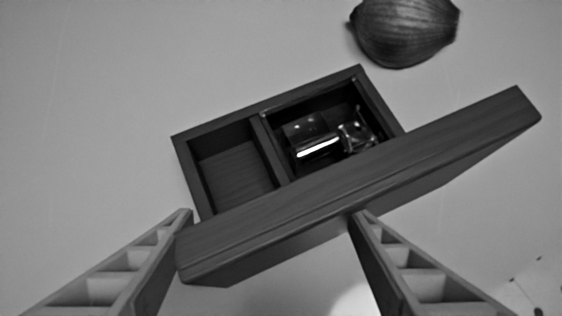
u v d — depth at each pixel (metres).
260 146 0.219
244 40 0.292
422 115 0.261
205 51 0.288
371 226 0.108
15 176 0.244
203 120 0.261
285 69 0.279
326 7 0.307
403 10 0.233
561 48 0.286
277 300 0.209
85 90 0.274
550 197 0.233
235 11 0.306
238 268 0.117
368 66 0.280
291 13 0.304
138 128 0.259
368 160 0.113
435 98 0.267
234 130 0.223
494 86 0.271
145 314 0.079
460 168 0.143
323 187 0.110
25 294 0.212
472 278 0.213
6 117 0.265
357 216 0.116
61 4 0.313
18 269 0.218
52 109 0.267
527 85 0.271
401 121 0.259
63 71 0.282
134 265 0.095
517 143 0.250
